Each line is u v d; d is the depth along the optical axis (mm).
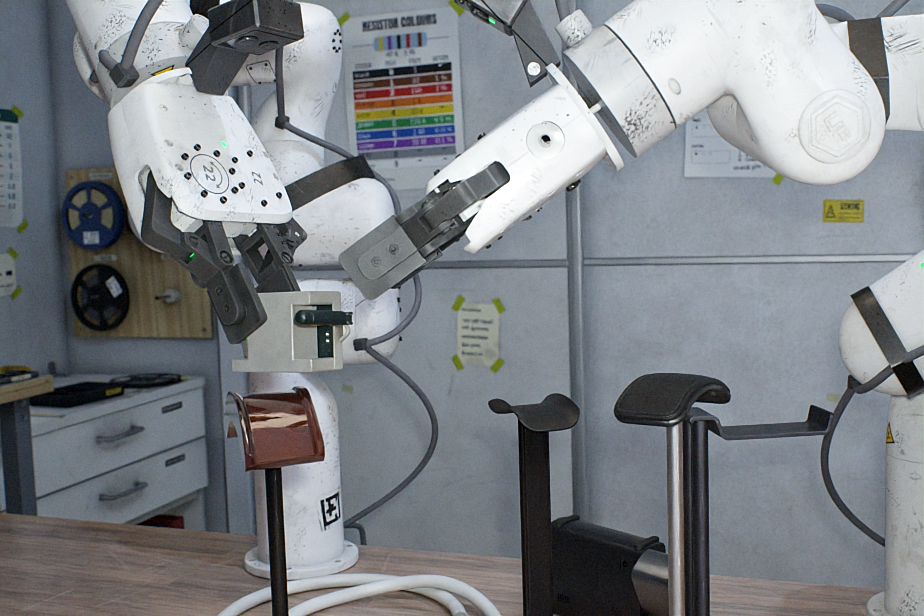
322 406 1211
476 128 2656
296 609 1073
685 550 840
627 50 627
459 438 2749
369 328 1186
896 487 997
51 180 3007
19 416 2058
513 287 2666
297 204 1191
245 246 736
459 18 2643
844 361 949
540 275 2641
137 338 2996
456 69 2653
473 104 2653
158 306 2948
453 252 2706
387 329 1195
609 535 1007
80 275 2972
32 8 2934
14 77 2872
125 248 2963
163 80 711
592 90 646
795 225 2480
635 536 1004
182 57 722
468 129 2663
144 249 2945
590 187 2621
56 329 3027
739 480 2576
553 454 2675
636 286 2609
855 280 2451
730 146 2507
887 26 728
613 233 2614
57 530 1413
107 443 2539
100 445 2516
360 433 2835
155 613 1108
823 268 2470
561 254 2620
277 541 678
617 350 2638
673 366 2599
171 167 680
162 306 2944
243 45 701
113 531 1401
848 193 2438
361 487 2849
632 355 2628
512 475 2714
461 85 2658
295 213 1190
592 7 2577
